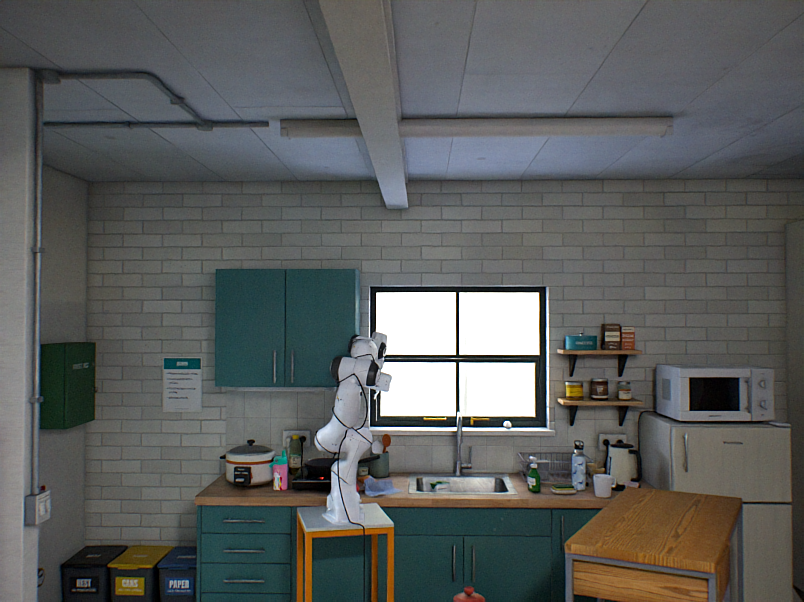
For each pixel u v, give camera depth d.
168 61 2.380
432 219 4.492
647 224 4.455
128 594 4.100
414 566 3.870
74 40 2.197
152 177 4.403
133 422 4.515
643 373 4.436
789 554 3.769
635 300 4.447
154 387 4.516
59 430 4.196
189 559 4.186
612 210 4.463
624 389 4.285
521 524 3.860
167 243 4.534
